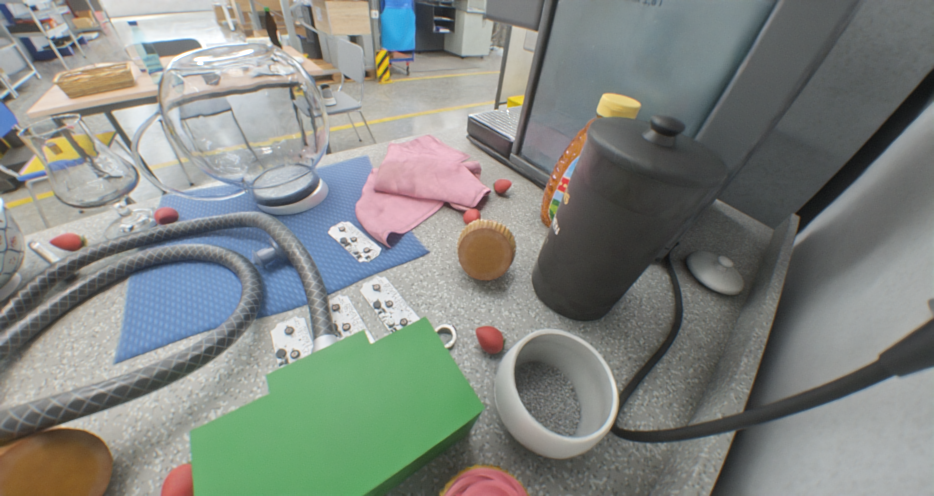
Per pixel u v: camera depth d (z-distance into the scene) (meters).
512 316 0.275
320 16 3.380
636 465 0.191
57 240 0.251
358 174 0.430
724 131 0.241
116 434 0.167
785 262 0.319
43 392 0.175
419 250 0.326
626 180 0.173
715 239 0.405
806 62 0.182
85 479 0.128
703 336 0.277
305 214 0.352
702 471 0.157
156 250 0.263
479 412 0.149
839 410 0.146
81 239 0.265
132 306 0.235
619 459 0.193
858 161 0.418
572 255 0.232
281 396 0.144
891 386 0.125
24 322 0.192
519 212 0.402
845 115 0.359
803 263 0.355
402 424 0.141
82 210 1.487
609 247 0.206
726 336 0.279
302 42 3.774
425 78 4.171
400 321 0.254
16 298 0.202
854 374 0.083
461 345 0.248
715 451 0.166
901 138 0.312
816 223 0.414
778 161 0.446
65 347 0.201
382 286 0.283
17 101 2.627
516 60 2.727
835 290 0.243
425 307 0.273
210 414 0.187
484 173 0.472
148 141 2.155
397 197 0.390
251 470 0.119
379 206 0.368
